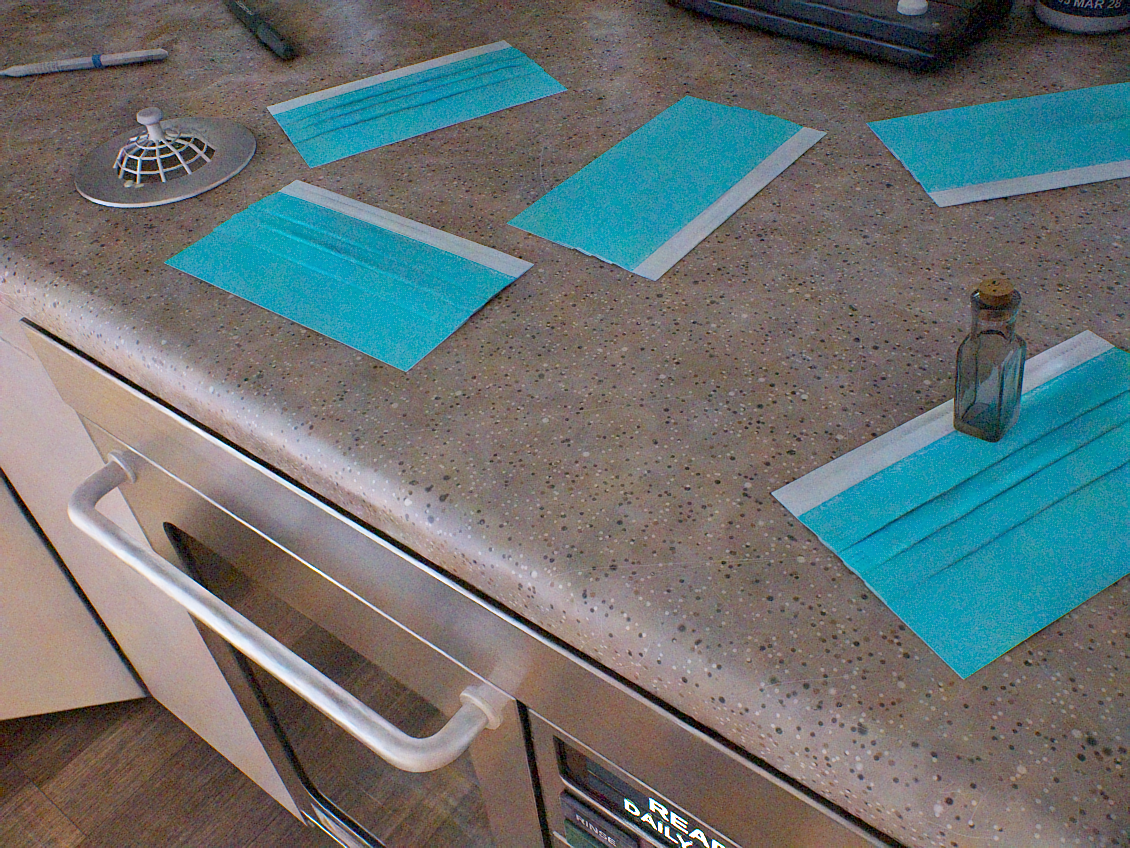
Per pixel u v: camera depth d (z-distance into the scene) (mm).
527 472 401
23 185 607
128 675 1247
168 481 626
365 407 437
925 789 299
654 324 465
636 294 483
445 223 542
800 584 352
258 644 549
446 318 477
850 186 540
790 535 369
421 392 442
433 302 484
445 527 392
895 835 314
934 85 618
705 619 344
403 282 498
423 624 493
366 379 451
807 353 442
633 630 350
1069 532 359
